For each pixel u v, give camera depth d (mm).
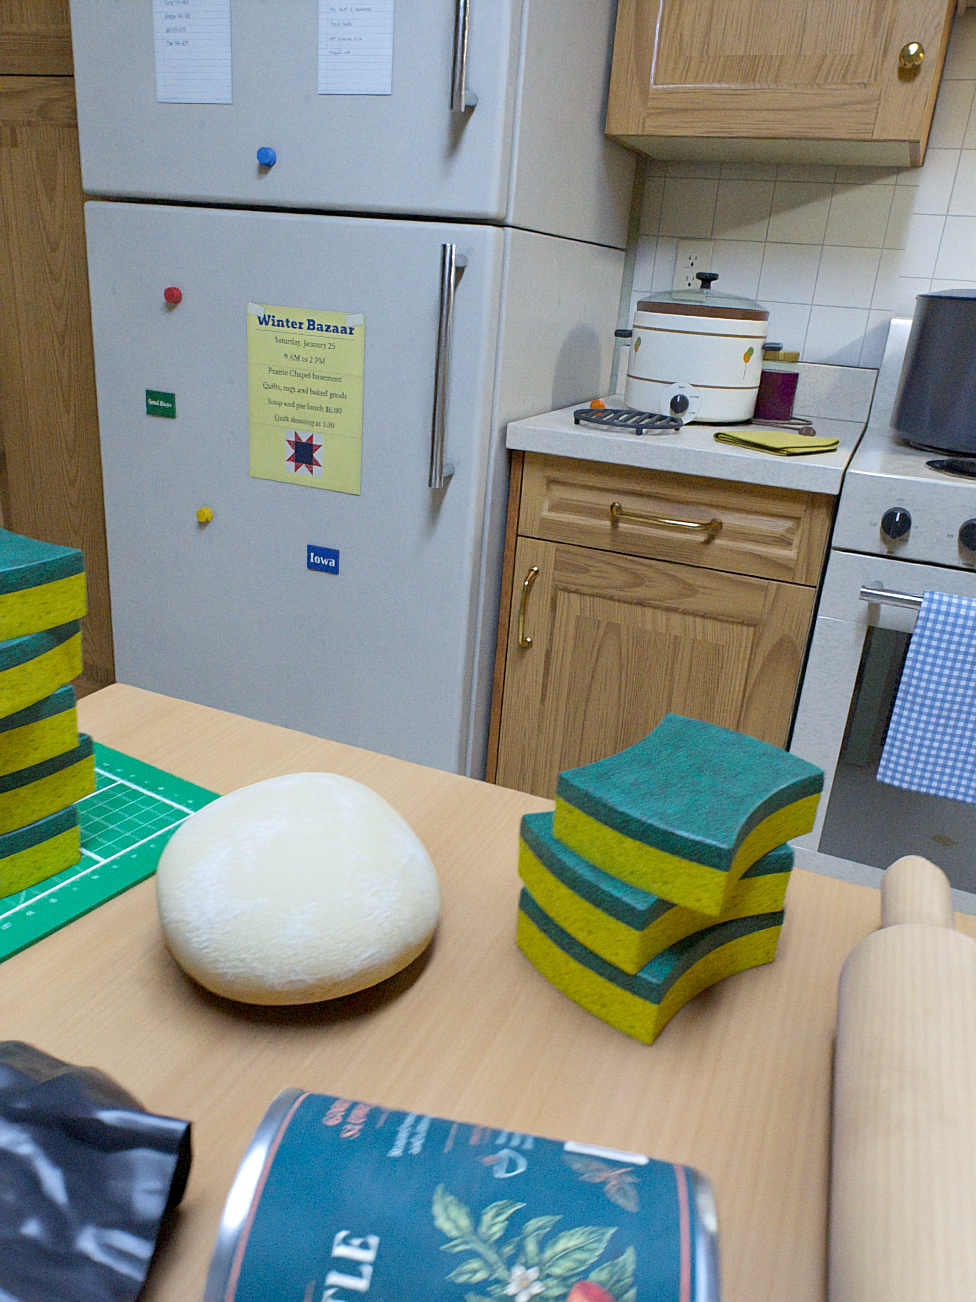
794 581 1479
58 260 1860
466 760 1743
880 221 1835
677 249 1984
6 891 389
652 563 1558
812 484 1399
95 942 373
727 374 1656
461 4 1250
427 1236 200
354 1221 202
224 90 1473
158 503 1761
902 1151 246
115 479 1783
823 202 1862
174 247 1590
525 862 378
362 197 1440
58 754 390
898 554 1381
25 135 1811
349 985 332
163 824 448
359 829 359
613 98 1664
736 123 1603
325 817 357
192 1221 269
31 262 1886
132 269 1634
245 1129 298
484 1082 322
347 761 523
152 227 1595
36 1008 339
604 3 1596
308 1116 224
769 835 361
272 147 1472
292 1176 208
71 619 380
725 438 1516
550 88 1463
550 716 1721
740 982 378
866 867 1531
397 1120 227
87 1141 247
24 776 383
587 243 1769
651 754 375
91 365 1904
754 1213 284
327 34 1388
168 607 1826
